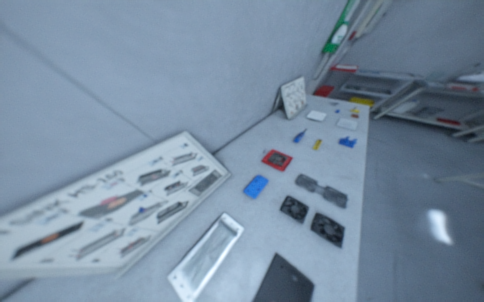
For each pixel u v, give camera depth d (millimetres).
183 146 344
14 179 170
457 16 1359
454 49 1514
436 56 1619
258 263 303
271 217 382
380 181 1232
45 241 203
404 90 1977
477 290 691
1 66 118
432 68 1707
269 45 408
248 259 308
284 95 743
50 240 206
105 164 249
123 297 261
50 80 143
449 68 1634
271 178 492
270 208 403
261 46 381
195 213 390
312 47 724
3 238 176
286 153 603
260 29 335
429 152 1565
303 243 333
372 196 1111
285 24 402
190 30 216
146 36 179
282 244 331
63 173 207
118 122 221
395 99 2164
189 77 268
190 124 361
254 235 346
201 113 367
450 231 908
